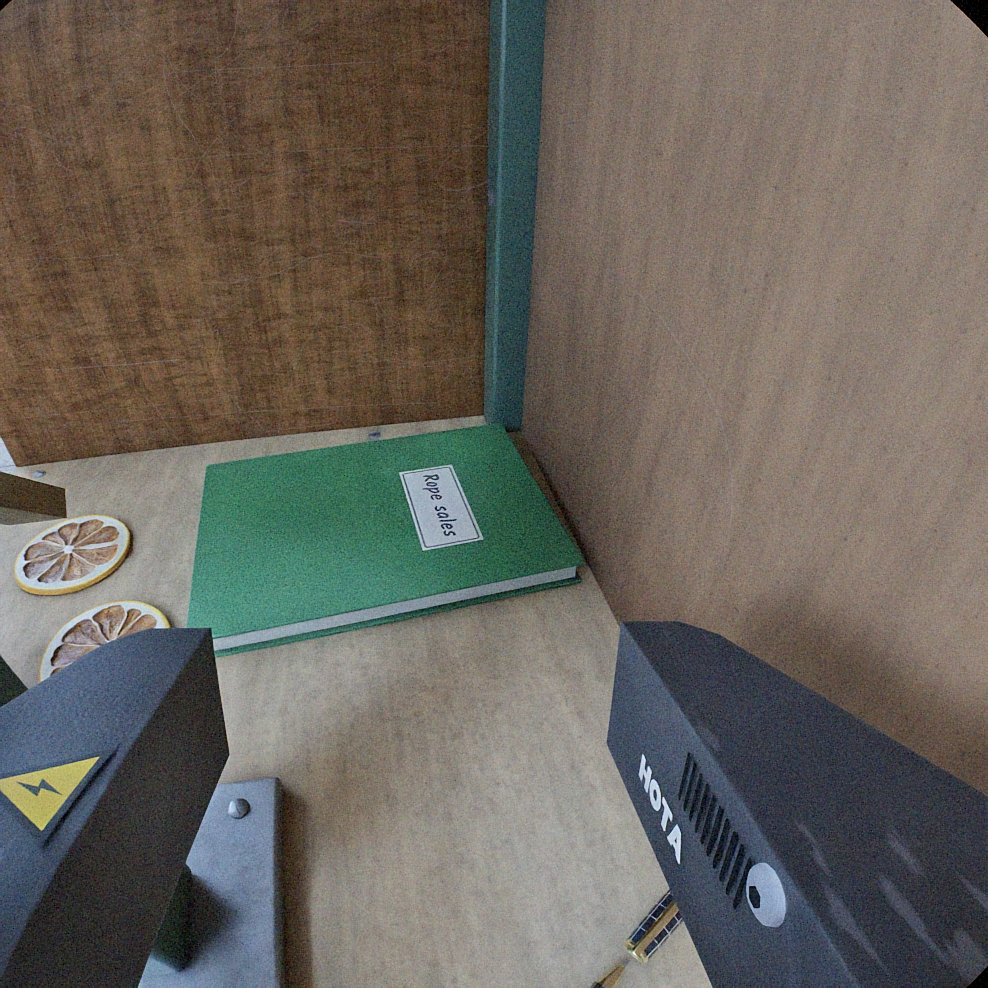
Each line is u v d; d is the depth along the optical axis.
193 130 0.301
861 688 0.139
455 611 0.302
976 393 0.101
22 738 0.063
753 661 0.086
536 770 0.237
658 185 0.203
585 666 0.276
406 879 0.203
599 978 0.174
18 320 0.339
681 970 0.179
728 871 0.060
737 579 0.189
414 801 0.226
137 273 0.341
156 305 0.356
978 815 0.055
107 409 0.390
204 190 0.322
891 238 0.114
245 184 0.325
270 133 0.311
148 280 0.345
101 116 0.285
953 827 0.054
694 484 0.208
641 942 0.178
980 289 0.096
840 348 0.133
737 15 0.144
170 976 0.166
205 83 0.288
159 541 0.340
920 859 0.050
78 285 0.337
